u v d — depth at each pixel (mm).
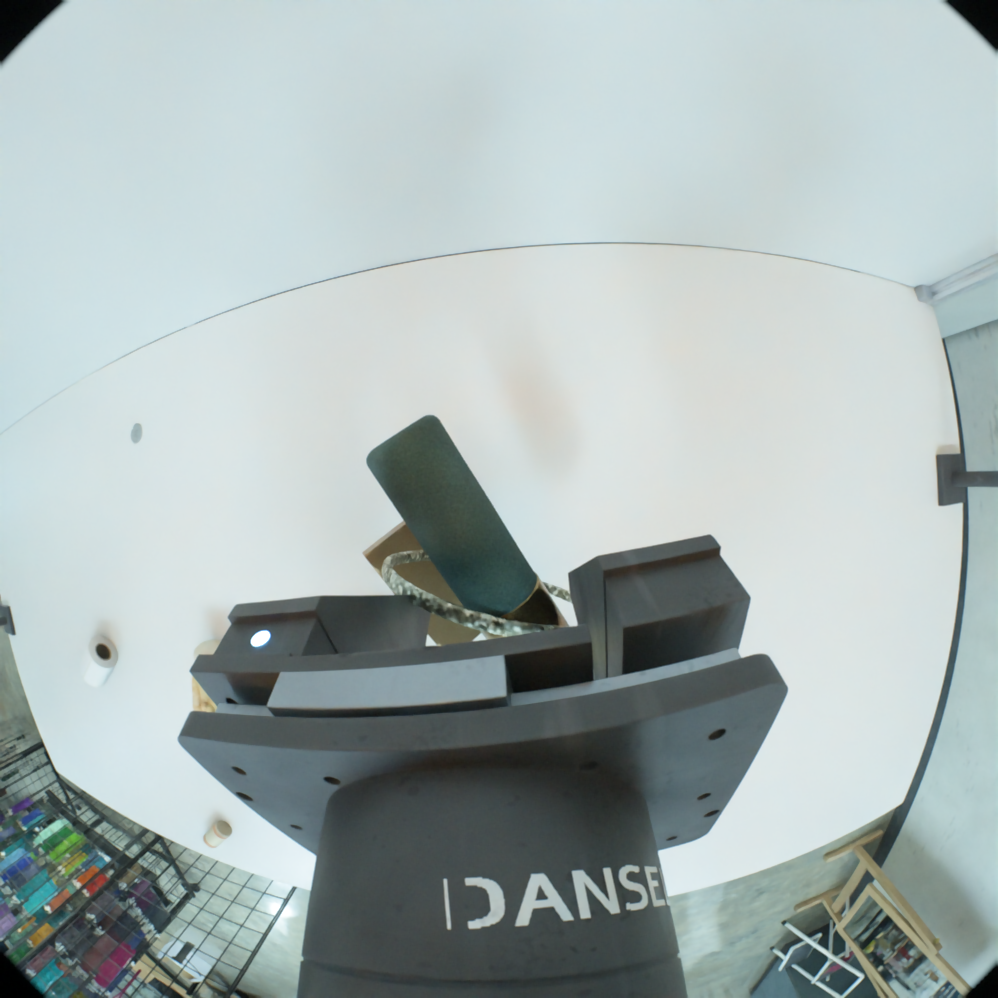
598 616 97
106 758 409
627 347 342
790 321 331
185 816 400
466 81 147
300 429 361
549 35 114
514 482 353
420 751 51
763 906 1119
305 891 1230
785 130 156
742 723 53
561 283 343
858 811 344
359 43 107
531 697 63
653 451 345
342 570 364
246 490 367
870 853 1078
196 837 402
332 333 356
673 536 347
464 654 66
